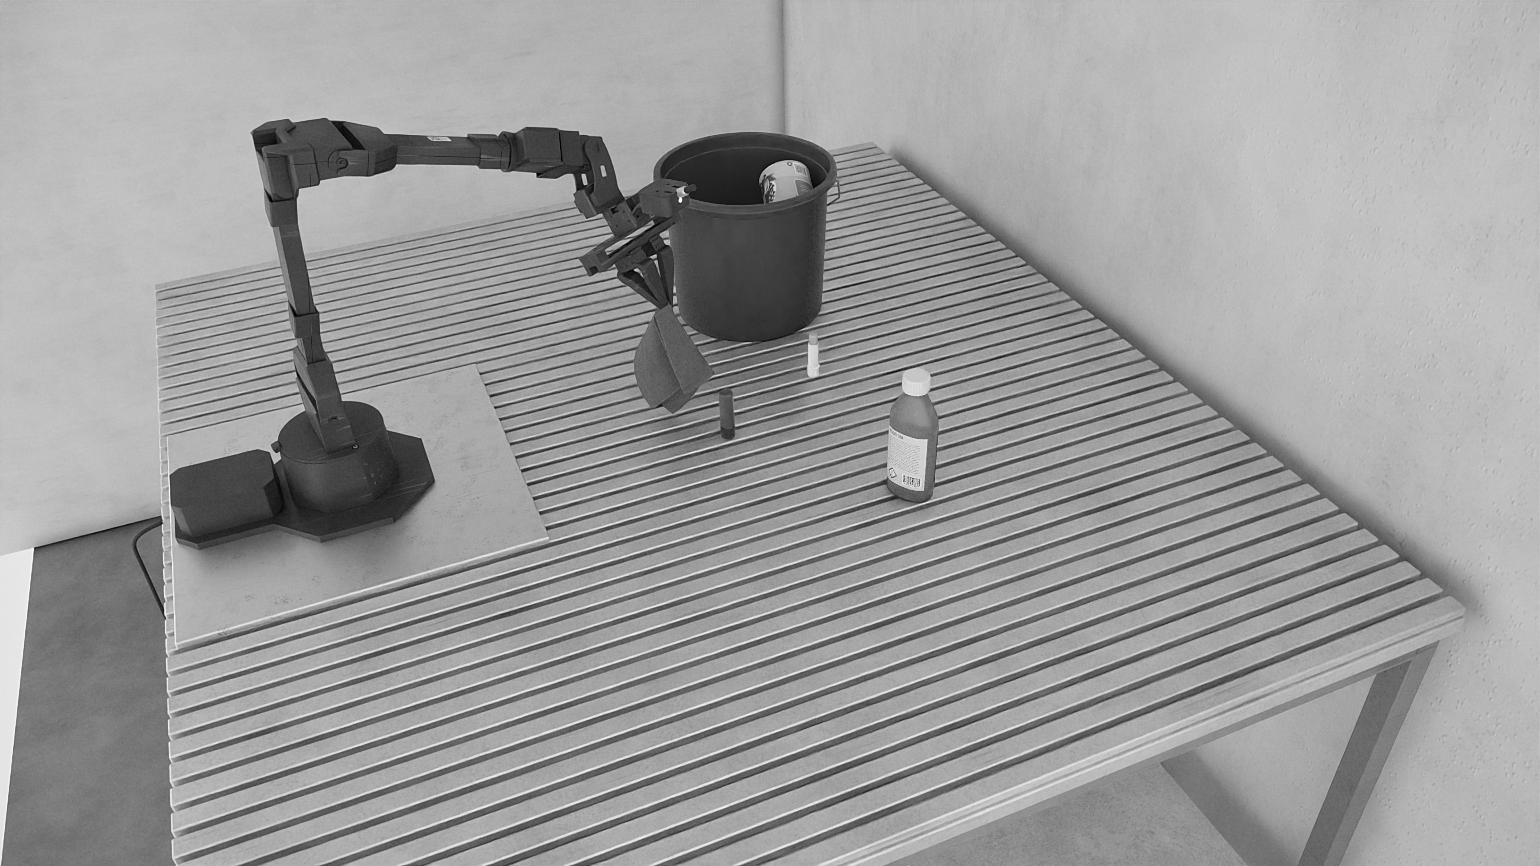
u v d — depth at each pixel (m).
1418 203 1.263
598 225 2.064
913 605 1.311
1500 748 1.345
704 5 2.594
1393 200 1.292
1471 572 1.321
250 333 1.802
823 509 1.444
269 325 1.820
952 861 1.725
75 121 2.237
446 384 1.663
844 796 1.122
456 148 1.327
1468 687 1.365
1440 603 1.295
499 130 2.566
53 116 2.218
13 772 2.181
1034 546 1.383
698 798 1.116
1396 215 1.293
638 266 1.450
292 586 1.344
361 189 2.518
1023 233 1.988
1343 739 1.580
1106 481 1.475
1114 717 1.181
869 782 1.127
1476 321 1.235
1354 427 1.425
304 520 1.421
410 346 1.762
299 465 1.401
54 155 2.254
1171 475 1.481
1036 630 1.277
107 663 2.391
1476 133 1.181
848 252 1.964
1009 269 1.917
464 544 1.394
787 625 1.291
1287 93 1.390
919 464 1.412
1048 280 1.955
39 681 2.357
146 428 2.620
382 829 1.096
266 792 1.132
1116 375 1.660
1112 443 1.536
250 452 1.457
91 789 2.147
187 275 2.474
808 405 1.619
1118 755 1.159
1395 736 1.417
